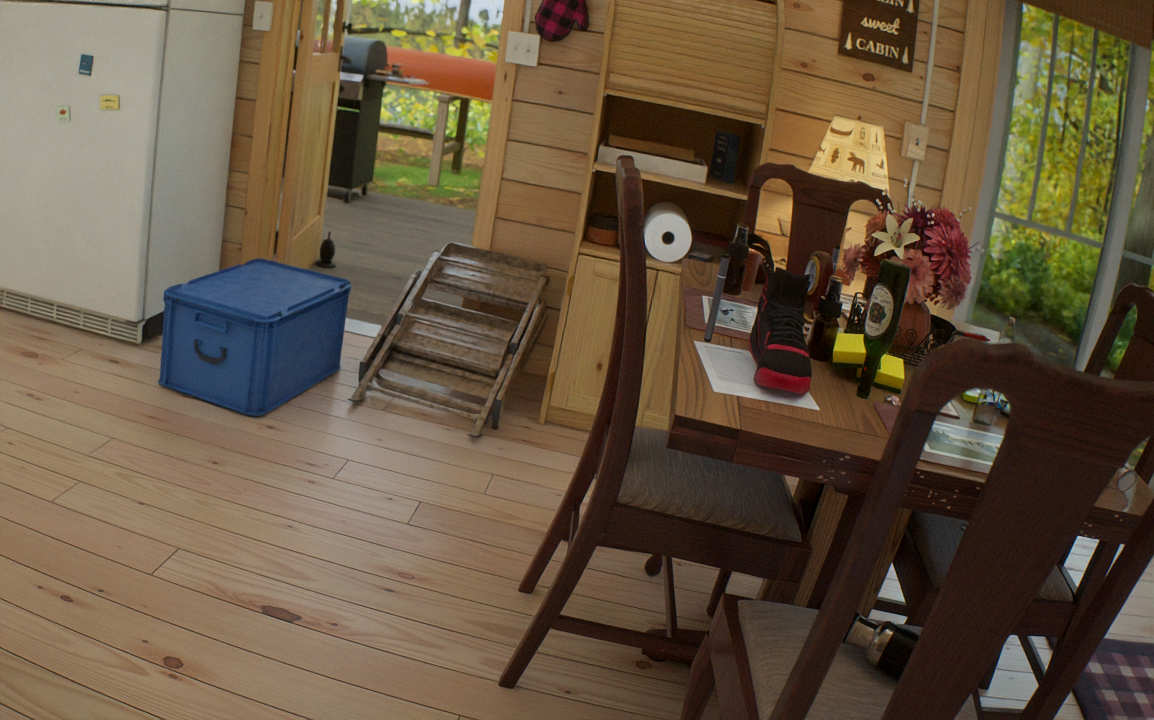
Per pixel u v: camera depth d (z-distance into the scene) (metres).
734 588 2.065
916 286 1.390
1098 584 1.117
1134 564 0.628
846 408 1.218
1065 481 0.658
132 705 1.558
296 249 4.195
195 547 2.116
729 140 2.831
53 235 3.328
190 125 3.342
